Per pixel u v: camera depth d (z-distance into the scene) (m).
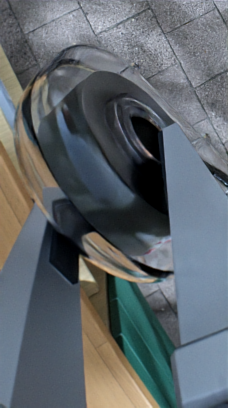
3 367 0.086
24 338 0.092
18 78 1.215
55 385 0.093
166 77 1.308
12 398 0.079
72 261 0.125
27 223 0.129
